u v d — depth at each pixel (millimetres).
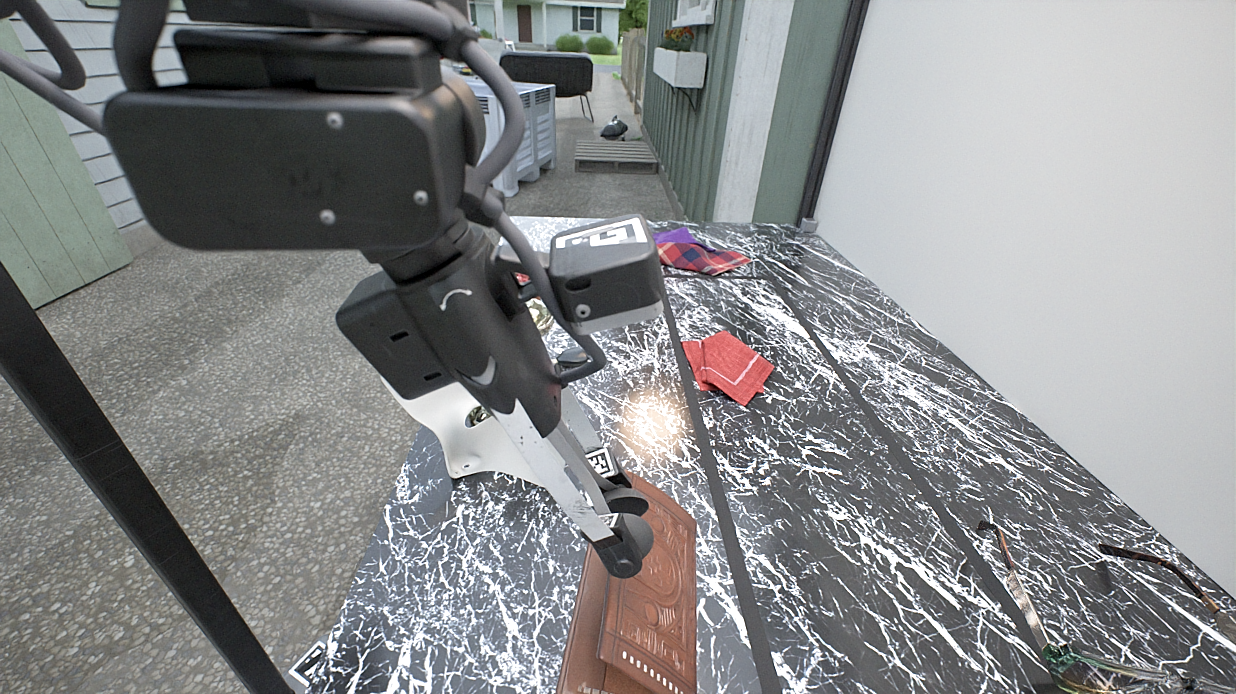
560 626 374
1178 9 462
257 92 112
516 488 484
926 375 687
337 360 1933
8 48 2011
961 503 494
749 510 475
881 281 923
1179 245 460
